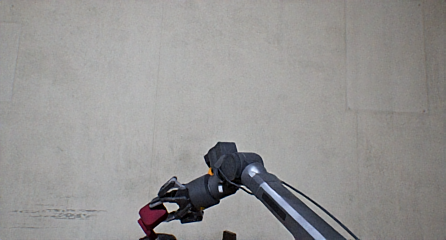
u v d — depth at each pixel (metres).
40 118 1.015
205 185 0.555
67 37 1.061
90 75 1.050
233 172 0.487
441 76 1.178
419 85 1.164
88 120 1.029
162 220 0.612
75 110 1.030
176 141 1.048
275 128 1.087
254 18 1.137
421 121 1.145
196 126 1.062
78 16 1.074
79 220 0.984
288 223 0.366
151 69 1.074
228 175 0.502
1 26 1.044
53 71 1.040
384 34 1.179
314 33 1.152
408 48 1.181
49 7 1.069
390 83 1.154
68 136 1.016
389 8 1.197
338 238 0.326
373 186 1.093
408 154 1.122
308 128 1.099
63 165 1.002
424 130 1.141
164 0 1.113
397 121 1.135
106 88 1.050
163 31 1.096
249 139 1.073
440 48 1.194
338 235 0.332
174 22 1.105
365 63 1.155
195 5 1.122
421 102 1.155
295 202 0.389
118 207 1.001
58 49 1.052
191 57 1.093
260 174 0.453
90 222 0.987
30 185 0.984
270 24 1.140
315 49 1.143
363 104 1.132
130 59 1.071
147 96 1.059
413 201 1.100
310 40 1.146
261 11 1.143
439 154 1.134
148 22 1.096
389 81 1.154
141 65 1.072
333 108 1.118
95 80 1.050
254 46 1.122
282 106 1.101
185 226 1.013
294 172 1.073
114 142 1.028
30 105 1.018
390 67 1.163
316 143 1.094
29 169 0.991
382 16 1.189
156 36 1.092
